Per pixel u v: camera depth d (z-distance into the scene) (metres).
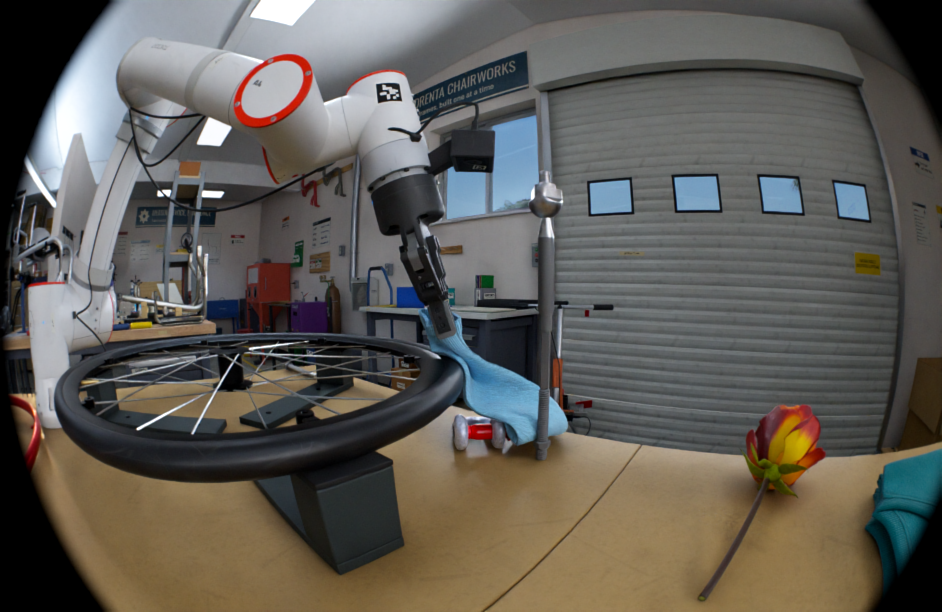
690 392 1.936
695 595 0.147
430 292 0.386
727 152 1.723
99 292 0.322
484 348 2.128
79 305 0.269
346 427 0.216
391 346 0.570
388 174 0.374
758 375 1.674
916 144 0.582
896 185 0.892
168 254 1.621
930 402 0.491
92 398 0.149
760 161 1.592
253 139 3.476
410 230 0.377
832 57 0.895
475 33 2.526
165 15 0.891
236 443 0.163
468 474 0.357
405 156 0.371
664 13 1.774
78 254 0.285
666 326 2.032
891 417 0.991
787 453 0.211
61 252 0.665
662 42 1.688
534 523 0.266
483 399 0.444
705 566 0.173
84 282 0.280
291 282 4.995
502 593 0.183
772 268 1.614
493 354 2.273
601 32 1.925
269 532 0.211
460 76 2.926
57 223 0.895
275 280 4.754
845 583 0.069
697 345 1.918
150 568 0.099
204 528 0.182
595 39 1.961
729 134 1.691
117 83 0.186
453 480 0.343
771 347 1.628
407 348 0.542
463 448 0.407
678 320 1.988
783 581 0.119
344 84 2.978
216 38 1.570
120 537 0.103
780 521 0.188
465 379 0.424
